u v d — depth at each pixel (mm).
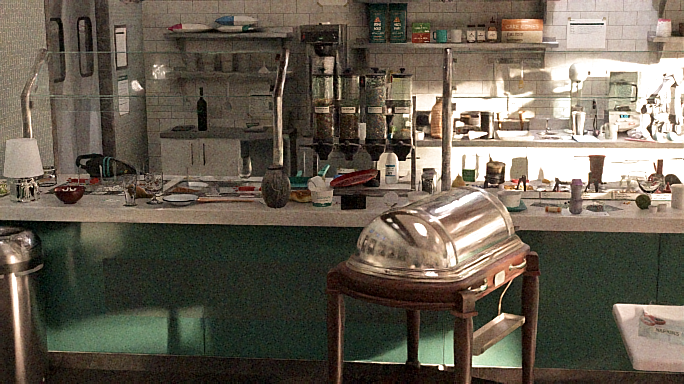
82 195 4853
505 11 7310
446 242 3505
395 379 4220
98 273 4937
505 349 4765
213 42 7609
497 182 5298
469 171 5382
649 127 6779
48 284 4980
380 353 4843
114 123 7053
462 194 3891
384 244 3532
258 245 4811
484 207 3863
